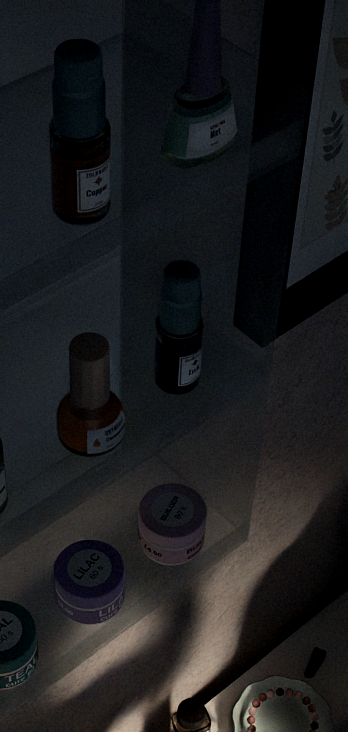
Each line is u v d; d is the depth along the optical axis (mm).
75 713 1087
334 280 894
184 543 750
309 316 891
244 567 1160
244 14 695
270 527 1147
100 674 1075
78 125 489
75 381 604
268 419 1013
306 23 687
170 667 1177
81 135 492
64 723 1083
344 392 1087
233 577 1155
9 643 690
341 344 1027
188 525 750
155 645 1121
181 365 644
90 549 735
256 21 706
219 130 549
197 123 540
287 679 1242
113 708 1139
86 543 738
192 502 762
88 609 722
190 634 1163
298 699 1225
